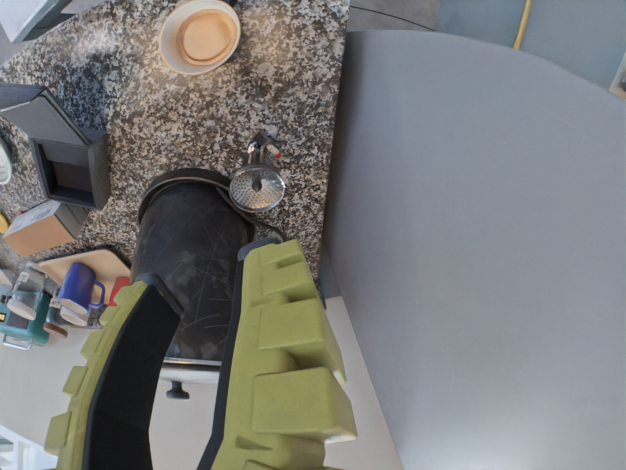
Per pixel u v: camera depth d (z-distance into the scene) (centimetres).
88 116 11.3
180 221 18.5
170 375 11.5
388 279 22.3
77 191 15.1
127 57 9.7
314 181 29.6
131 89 12.4
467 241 11.5
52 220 12.1
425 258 15.9
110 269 28.2
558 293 5.7
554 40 24.3
